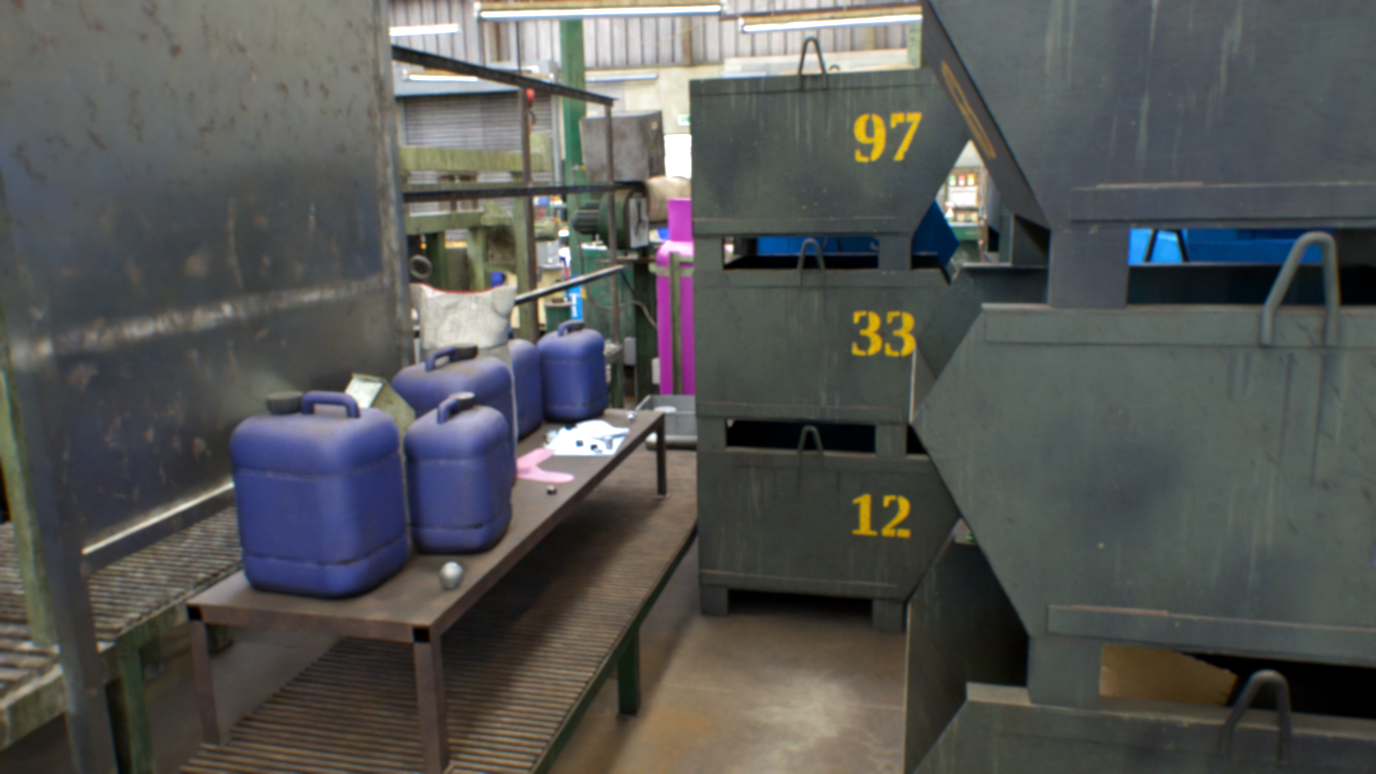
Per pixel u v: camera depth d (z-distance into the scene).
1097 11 1.190
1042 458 1.312
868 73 2.756
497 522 2.161
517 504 2.454
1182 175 1.204
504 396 2.523
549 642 2.406
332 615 1.842
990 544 1.351
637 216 5.215
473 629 2.481
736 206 2.920
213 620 1.909
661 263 4.892
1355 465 1.225
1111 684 1.784
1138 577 1.314
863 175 2.817
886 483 2.982
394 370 2.655
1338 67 1.143
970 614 2.070
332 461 1.837
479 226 5.519
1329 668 1.922
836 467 3.007
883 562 3.034
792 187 2.871
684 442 4.045
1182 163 1.201
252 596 1.937
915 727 1.676
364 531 1.901
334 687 2.203
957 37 1.232
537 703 2.115
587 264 6.408
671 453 4.032
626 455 2.976
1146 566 1.308
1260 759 1.323
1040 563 1.341
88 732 1.679
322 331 2.332
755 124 2.859
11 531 2.316
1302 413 1.227
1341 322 1.194
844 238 3.671
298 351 2.244
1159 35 1.179
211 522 2.348
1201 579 1.295
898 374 2.909
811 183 2.856
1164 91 1.190
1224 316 1.223
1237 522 1.271
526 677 2.228
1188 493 1.277
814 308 2.928
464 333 2.715
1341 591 1.258
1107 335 1.260
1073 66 1.208
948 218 10.940
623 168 5.170
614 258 4.630
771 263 3.606
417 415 2.378
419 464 2.080
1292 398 1.226
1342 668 1.893
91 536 1.689
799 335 2.955
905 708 1.680
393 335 2.644
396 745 1.985
